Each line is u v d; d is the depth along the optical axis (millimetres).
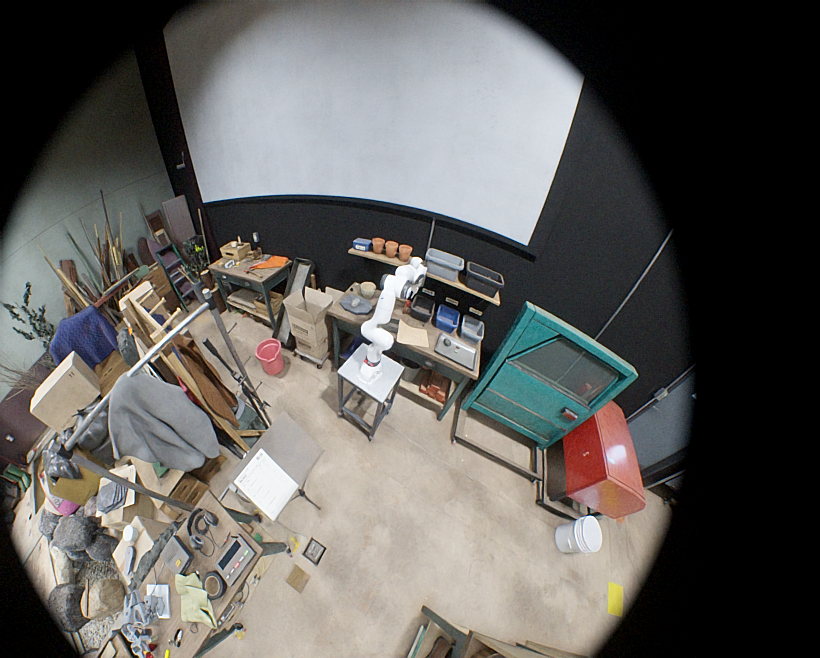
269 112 1366
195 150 2006
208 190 2436
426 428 2073
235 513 1152
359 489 1747
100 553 990
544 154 701
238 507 1631
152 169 2247
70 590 662
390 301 1217
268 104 1309
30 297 1286
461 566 1281
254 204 2285
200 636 538
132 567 884
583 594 835
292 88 1143
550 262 1082
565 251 964
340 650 984
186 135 1870
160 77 1286
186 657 465
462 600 1118
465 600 1114
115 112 1283
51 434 1826
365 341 2518
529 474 1541
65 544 778
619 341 939
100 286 2282
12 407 1232
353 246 1844
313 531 1539
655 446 963
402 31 607
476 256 1437
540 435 1565
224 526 864
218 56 1020
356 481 1791
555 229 935
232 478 925
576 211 773
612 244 698
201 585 656
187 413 860
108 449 1347
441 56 636
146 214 2536
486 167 975
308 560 1398
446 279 1528
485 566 1243
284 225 2298
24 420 1428
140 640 362
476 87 674
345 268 2278
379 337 1337
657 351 700
